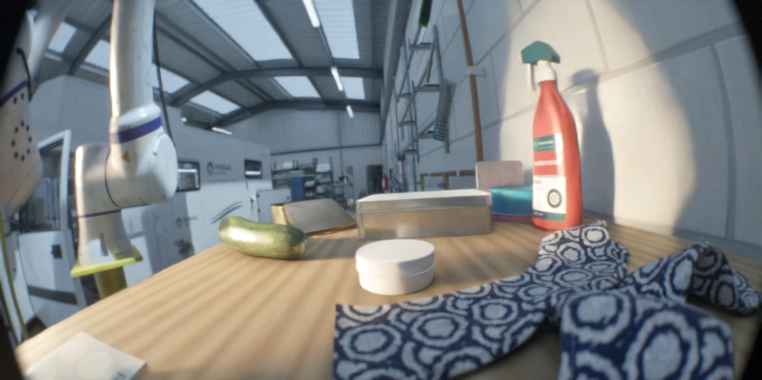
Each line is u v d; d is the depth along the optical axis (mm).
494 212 432
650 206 218
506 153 700
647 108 204
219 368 92
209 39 5219
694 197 131
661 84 165
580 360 55
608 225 277
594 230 179
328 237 393
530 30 467
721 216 81
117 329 90
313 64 7641
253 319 145
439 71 1266
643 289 85
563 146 278
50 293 462
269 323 142
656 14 128
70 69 2060
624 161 270
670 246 142
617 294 64
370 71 7567
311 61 7398
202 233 3411
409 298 176
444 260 250
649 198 220
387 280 182
